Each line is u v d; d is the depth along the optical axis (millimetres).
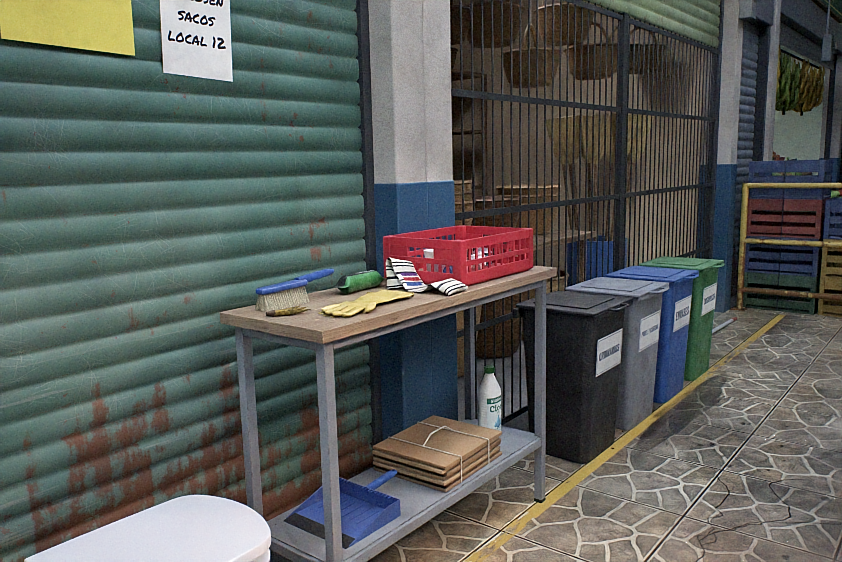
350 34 2280
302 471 2264
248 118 1985
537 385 2457
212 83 1883
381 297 1864
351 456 2443
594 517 2411
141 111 1734
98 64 1641
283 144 2091
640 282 3274
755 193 5498
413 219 2405
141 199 1753
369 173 2367
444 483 2063
